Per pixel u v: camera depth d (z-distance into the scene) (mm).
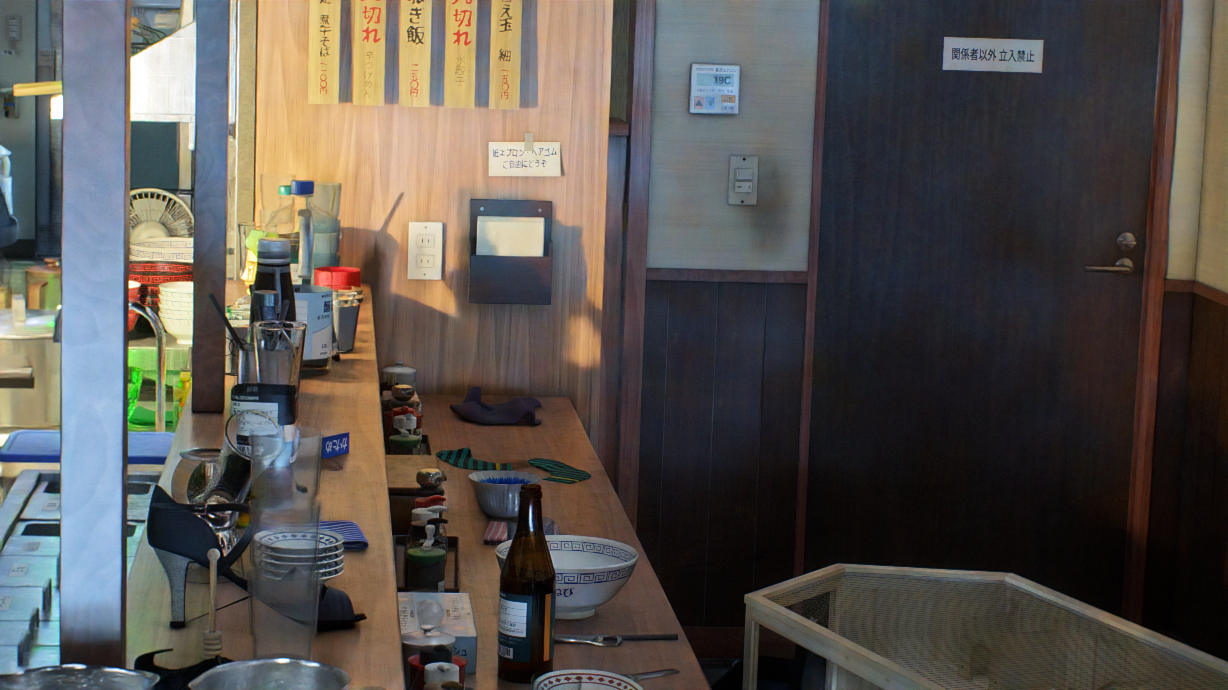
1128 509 6746
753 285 6502
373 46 5377
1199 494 6548
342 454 3677
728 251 6483
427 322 5506
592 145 5485
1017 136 6578
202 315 3932
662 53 6394
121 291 2024
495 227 5417
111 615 2061
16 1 13733
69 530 2048
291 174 5432
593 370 5549
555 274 5518
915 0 6501
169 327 5336
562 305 5530
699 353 6514
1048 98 6572
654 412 6525
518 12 5399
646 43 6374
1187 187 6576
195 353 3939
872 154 6548
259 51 5388
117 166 2010
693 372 6520
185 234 6283
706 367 6521
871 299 6603
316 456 3658
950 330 6636
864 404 6642
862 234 6576
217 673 2034
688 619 6614
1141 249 6654
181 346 5329
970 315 6635
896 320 6618
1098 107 6588
